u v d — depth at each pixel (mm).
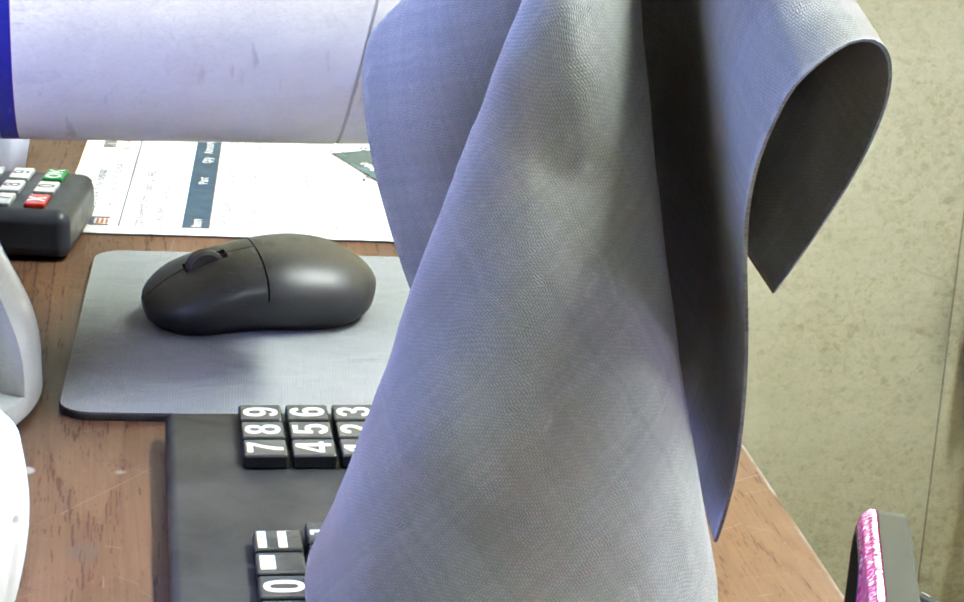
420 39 498
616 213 454
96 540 832
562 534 459
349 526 470
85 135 899
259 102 878
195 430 903
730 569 838
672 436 472
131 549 826
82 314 1061
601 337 455
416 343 458
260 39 855
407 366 460
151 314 1038
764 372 2150
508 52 450
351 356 1025
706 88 478
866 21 429
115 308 1072
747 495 906
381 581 464
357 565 468
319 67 866
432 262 457
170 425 909
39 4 837
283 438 886
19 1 836
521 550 458
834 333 2147
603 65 450
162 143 1381
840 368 2160
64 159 1337
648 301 462
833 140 469
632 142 457
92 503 864
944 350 2170
